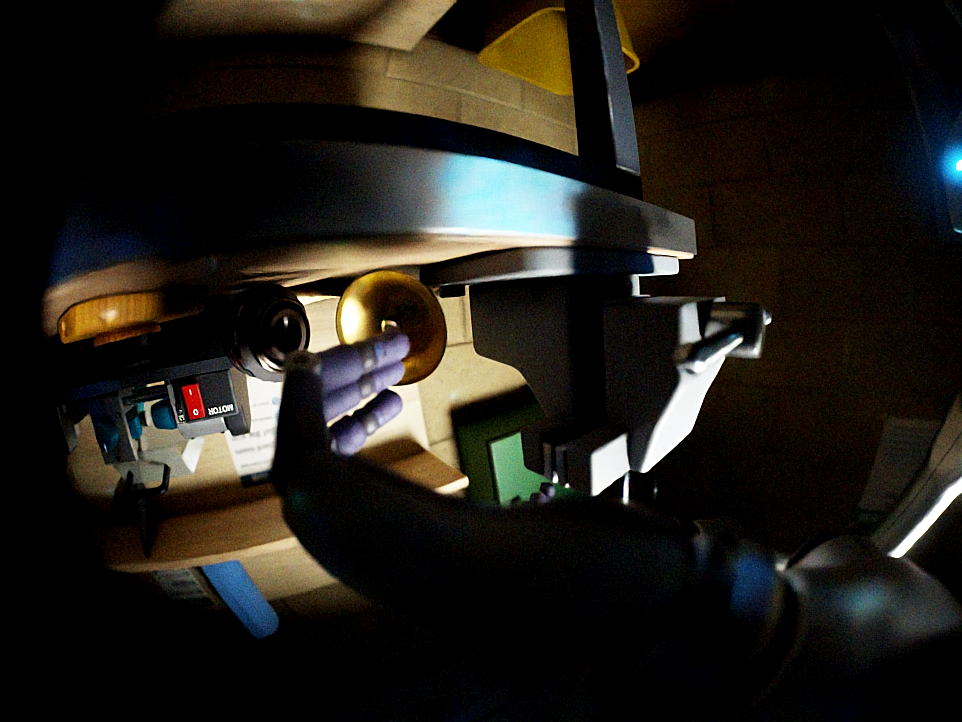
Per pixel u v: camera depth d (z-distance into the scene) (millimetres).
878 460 707
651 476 1347
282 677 295
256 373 146
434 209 111
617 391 186
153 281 54
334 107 108
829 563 88
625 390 182
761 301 977
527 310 222
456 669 755
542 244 157
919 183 520
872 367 732
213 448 366
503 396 927
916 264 588
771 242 924
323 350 117
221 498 359
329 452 71
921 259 572
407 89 637
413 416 711
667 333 161
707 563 61
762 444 1012
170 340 123
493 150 177
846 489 786
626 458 183
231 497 379
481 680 829
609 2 250
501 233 134
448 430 803
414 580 56
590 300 210
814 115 716
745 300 1014
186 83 205
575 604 53
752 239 966
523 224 141
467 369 840
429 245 125
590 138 268
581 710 1466
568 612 52
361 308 213
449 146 156
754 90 828
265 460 453
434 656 702
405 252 136
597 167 246
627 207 199
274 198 70
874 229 675
